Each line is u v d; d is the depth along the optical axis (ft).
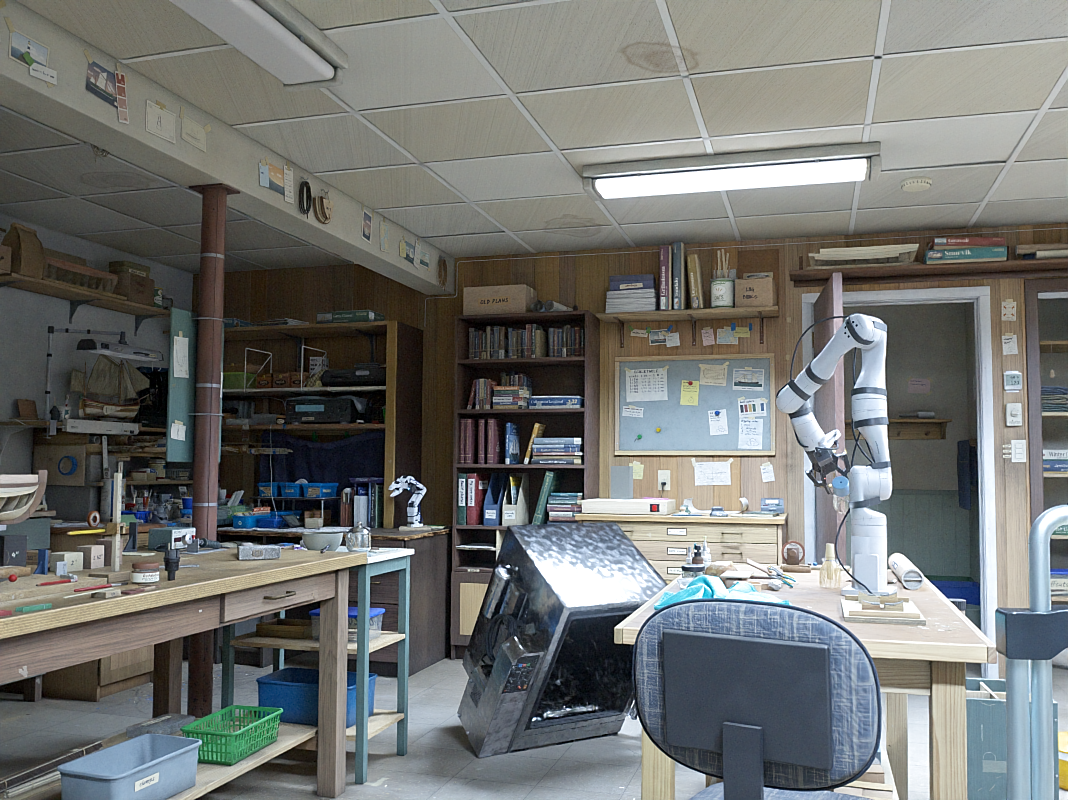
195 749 8.287
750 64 9.855
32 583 7.086
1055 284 15.936
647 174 13.086
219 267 11.722
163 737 8.510
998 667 15.833
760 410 17.182
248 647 16.755
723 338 17.492
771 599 7.418
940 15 8.718
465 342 18.239
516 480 17.829
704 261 17.691
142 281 18.091
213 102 10.965
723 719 4.811
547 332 18.381
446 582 17.687
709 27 9.029
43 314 16.721
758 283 16.581
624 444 17.843
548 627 11.027
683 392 17.592
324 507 19.098
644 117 11.393
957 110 11.044
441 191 14.527
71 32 9.156
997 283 16.241
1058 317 18.247
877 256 16.314
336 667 10.158
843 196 14.620
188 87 10.524
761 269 17.331
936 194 14.445
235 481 20.157
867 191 14.333
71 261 17.248
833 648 4.562
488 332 18.196
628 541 12.479
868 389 8.318
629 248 18.121
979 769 8.938
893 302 16.837
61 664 6.457
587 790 10.393
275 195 12.694
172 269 20.180
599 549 12.085
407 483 17.045
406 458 18.318
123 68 9.858
